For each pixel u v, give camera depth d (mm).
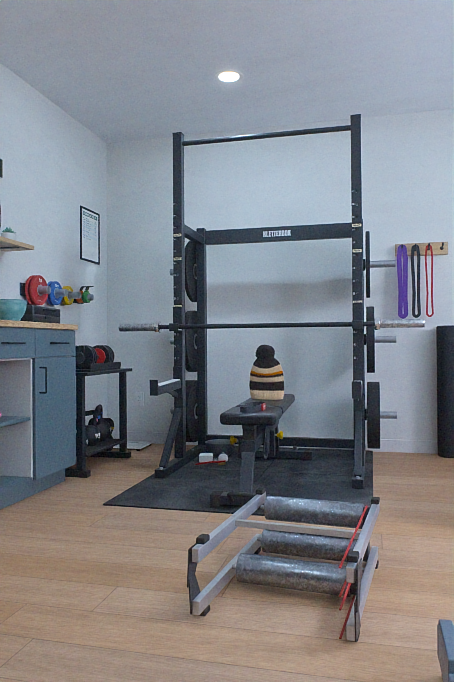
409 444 4111
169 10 2855
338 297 4255
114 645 1490
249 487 2744
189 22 2963
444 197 4082
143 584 1873
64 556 2127
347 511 2027
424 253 4092
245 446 2826
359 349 3410
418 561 2053
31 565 2041
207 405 4491
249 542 2098
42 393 2944
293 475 3391
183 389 3687
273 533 2088
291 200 4346
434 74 3553
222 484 3184
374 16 2918
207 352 4495
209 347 4491
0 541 2294
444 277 4077
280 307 4359
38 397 2937
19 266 3534
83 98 3867
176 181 3696
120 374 4001
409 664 1390
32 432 2917
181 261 3684
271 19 2941
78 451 3414
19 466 2918
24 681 1330
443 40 3152
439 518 2557
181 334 3679
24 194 3591
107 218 4711
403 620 1614
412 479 3299
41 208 3776
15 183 3500
